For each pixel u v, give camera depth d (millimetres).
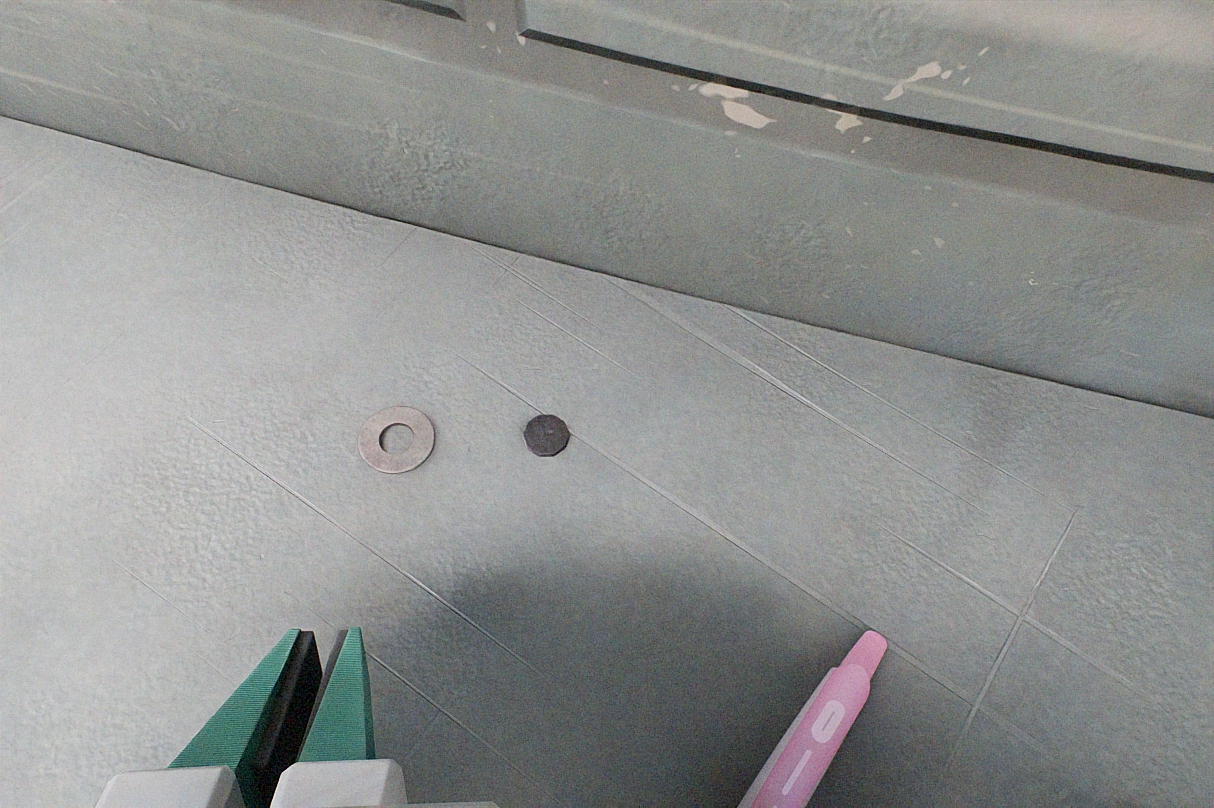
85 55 220
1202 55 150
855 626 196
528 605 196
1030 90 162
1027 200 182
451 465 209
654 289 230
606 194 211
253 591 195
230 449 209
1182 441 217
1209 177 168
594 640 193
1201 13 145
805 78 170
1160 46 150
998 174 178
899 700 190
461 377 218
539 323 225
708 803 181
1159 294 194
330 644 191
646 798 181
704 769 183
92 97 232
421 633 193
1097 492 211
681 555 201
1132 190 174
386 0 181
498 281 230
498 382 218
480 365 220
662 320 227
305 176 236
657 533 203
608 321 226
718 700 189
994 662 194
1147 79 155
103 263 228
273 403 214
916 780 184
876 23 158
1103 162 170
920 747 187
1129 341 208
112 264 228
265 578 197
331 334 222
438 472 208
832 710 177
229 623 193
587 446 212
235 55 206
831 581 200
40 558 197
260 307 224
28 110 244
